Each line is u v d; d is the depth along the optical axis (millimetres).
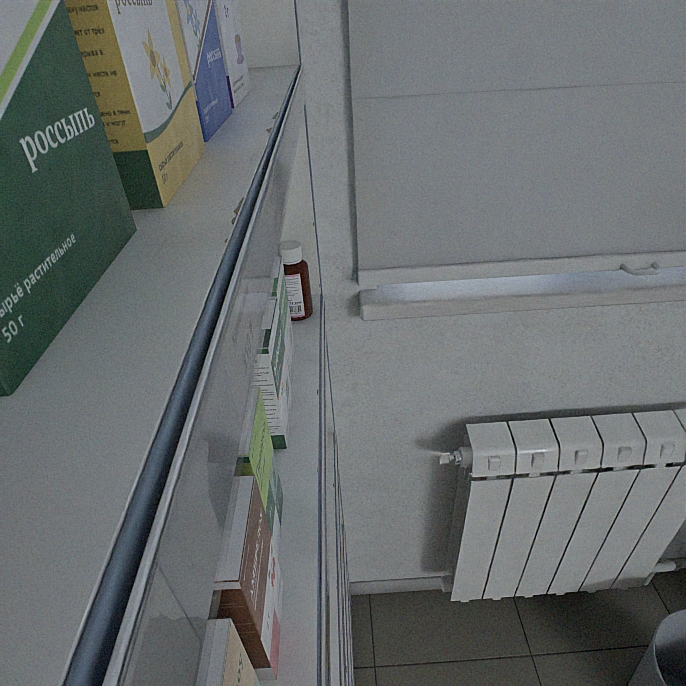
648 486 908
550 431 873
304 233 658
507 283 748
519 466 862
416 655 1203
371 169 627
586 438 860
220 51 286
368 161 620
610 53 556
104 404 85
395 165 625
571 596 1299
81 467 74
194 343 100
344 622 901
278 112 304
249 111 312
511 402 917
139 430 80
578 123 601
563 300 723
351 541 1183
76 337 104
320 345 607
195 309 111
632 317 808
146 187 163
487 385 888
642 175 644
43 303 100
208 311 110
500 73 565
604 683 1128
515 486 889
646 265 719
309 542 388
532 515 949
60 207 109
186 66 207
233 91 322
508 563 1057
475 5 524
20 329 92
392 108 583
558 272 720
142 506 68
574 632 1224
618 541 1023
